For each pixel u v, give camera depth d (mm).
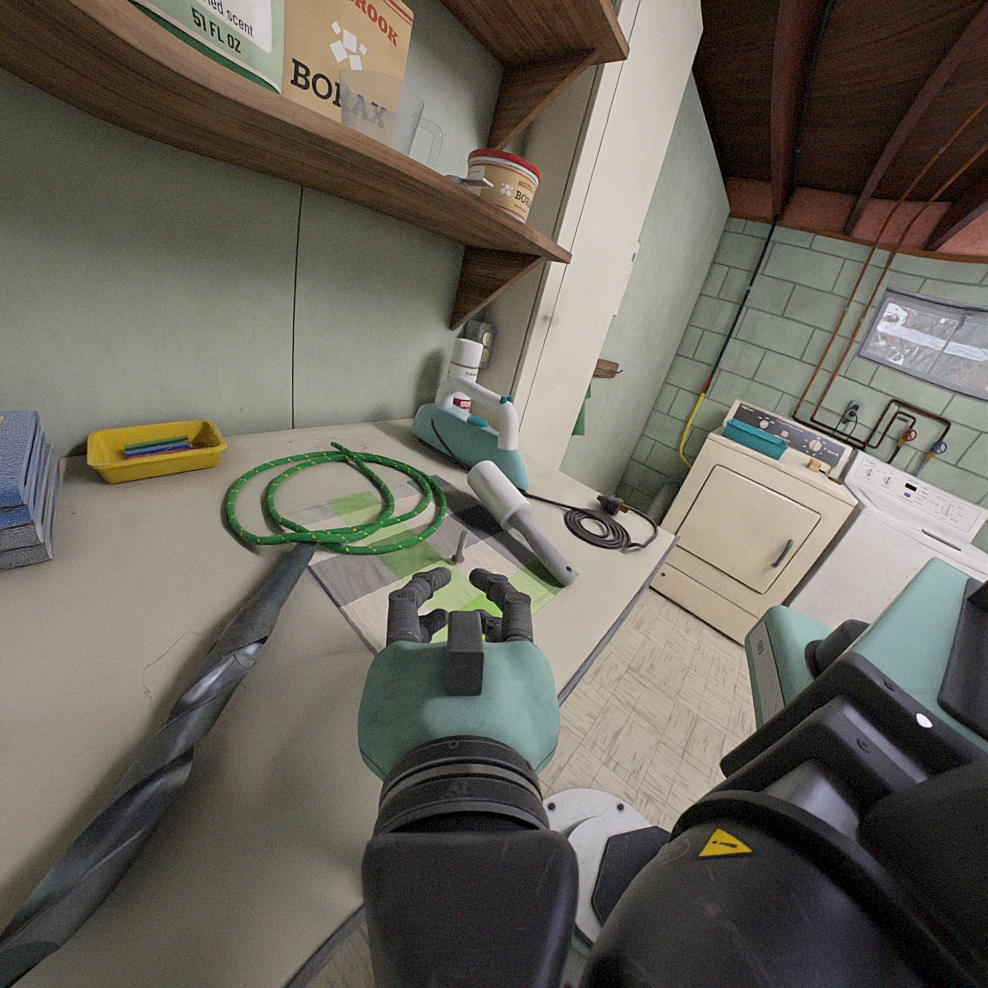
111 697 186
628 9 484
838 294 1585
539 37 442
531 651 160
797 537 1367
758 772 111
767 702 337
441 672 138
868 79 932
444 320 762
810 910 55
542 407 954
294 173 382
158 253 362
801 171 1468
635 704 1233
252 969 114
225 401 514
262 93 213
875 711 101
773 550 1442
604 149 630
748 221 1772
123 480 362
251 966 114
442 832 82
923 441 1464
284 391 580
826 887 58
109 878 113
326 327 581
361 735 131
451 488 565
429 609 339
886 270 1379
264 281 474
